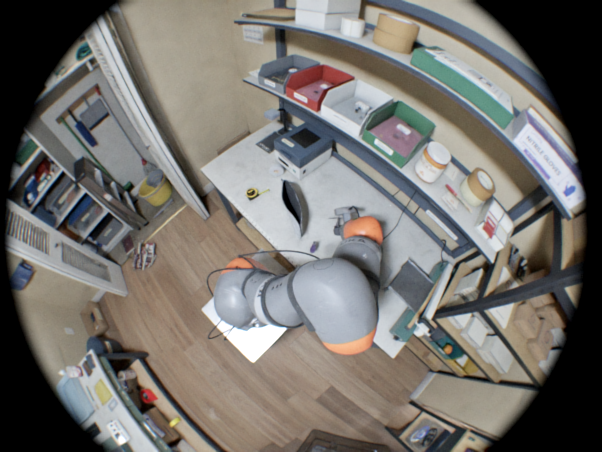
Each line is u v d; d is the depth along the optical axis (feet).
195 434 3.606
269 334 3.266
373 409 4.461
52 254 2.755
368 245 1.822
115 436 1.809
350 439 4.012
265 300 1.648
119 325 5.231
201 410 4.380
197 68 3.711
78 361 3.296
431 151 1.781
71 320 4.110
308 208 3.669
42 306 3.083
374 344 3.023
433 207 3.067
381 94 2.337
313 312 1.243
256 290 1.791
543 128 0.779
